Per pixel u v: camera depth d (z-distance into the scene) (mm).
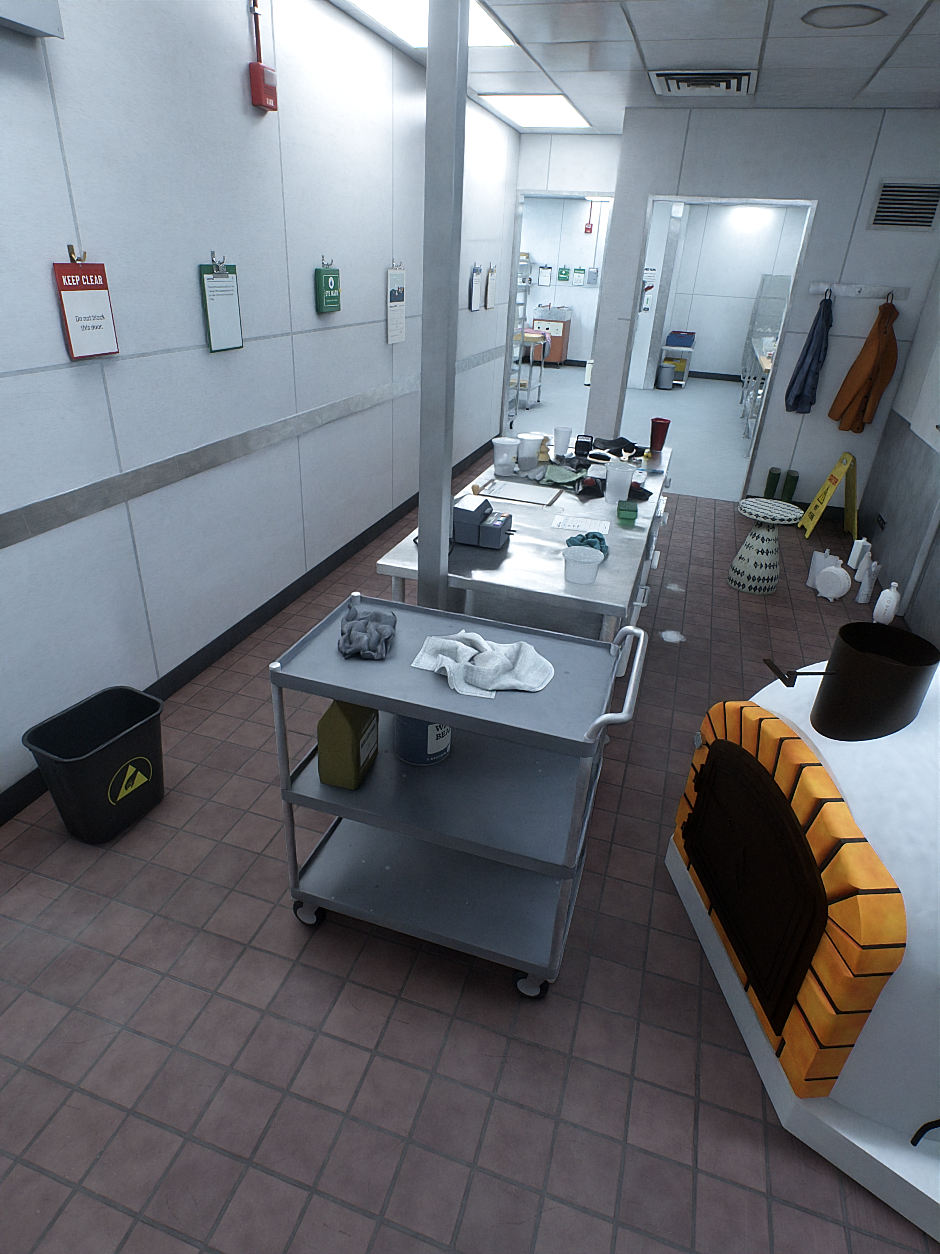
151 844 2266
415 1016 1800
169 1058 1676
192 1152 1506
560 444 3396
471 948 1803
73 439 2293
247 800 2468
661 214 10181
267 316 3168
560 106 4991
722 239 11786
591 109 5074
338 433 4012
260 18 2764
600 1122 1600
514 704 1569
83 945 1931
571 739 1429
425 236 1611
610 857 2318
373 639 1713
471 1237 1400
